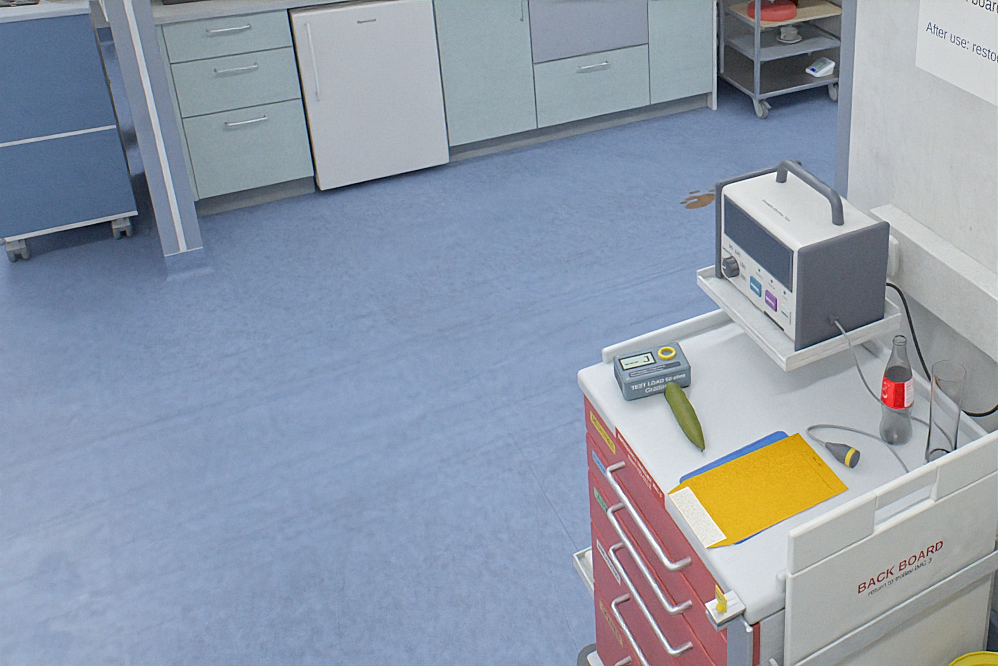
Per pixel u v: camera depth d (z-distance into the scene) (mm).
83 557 2845
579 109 5222
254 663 2561
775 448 1874
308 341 3704
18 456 3181
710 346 2146
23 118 3911
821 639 1652
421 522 2960
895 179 2266
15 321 3785
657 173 4964
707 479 1799
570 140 5271
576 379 3545
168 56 4152
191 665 2557
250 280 4045
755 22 5335
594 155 5122
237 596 2732
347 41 4474
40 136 3958
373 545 2884
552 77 5083
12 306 3867
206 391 3453
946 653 1872
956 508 1743
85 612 2691
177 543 2886
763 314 2047
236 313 3848
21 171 3963
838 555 1607
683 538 1749
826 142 5342
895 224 2204
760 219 1966
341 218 4493
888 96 2230
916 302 2286
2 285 3987
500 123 5012
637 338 2118
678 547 1776
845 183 2433
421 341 3717
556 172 4943
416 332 3765
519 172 4932
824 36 5835
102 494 3045
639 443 1879
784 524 1715
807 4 5770
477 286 4043
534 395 3464
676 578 1812
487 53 4860
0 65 3822
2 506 3006
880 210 2259
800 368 2089
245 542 2890
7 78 3845
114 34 3673
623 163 5051
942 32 2037
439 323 3818
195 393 3443
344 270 4123
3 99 3860
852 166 2397
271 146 4473
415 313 3871
